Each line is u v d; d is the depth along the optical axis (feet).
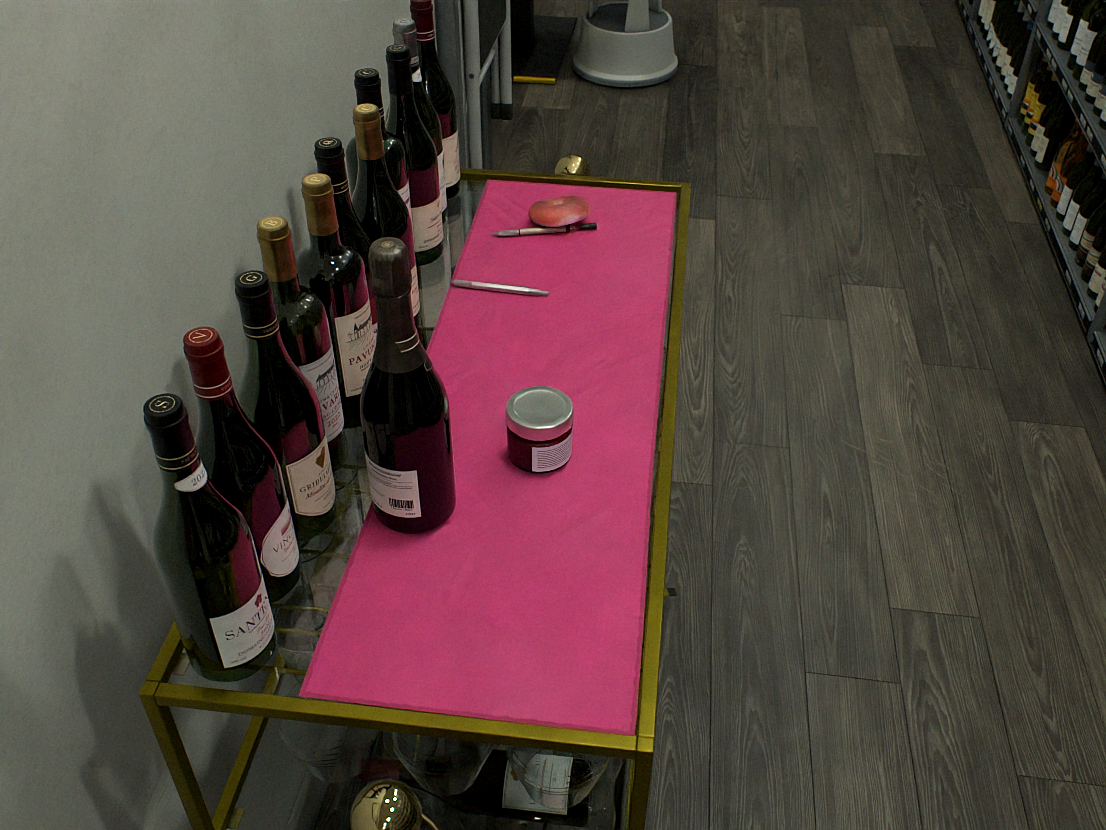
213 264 4.431
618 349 4.524
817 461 8.920
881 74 14.934
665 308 4.755
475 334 4.599
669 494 3.839
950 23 16.407
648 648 3.325
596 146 13.221
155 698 3.199
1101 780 6.712
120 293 3.721
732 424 9.269
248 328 3.209
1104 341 9.887
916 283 10.956
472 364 4.440
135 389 3.890
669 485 3.874
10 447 3.184
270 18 4.761
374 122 4.022
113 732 3.977
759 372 9.823
